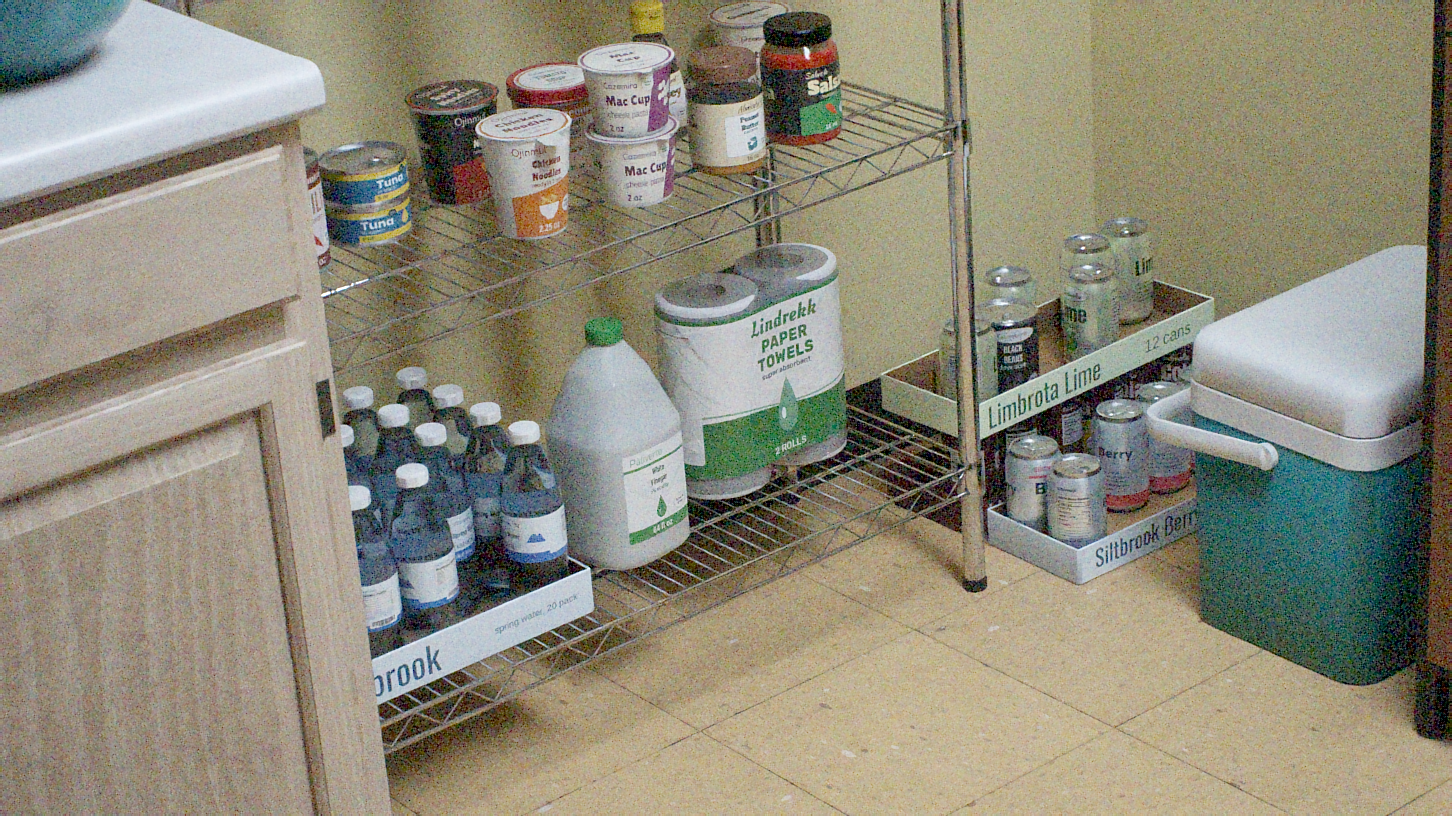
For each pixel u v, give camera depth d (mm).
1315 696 3155
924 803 3018
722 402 3260
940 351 3482
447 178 3032
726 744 3149
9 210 2224
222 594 2417
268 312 2393
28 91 2321
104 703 2375
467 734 3205
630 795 3071
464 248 2960
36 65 2312
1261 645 3251
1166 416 3300
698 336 3228
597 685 3282
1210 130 3684
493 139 2903
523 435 3004
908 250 3698
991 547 3514
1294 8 3515
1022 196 3799
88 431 2295
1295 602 3186
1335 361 3095
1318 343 3140
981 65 3688
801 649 3323
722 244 3502
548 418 3168
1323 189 3569
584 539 3171
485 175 3043
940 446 3405
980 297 3616
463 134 3008
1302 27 3515
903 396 3544
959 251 3247
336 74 3100
